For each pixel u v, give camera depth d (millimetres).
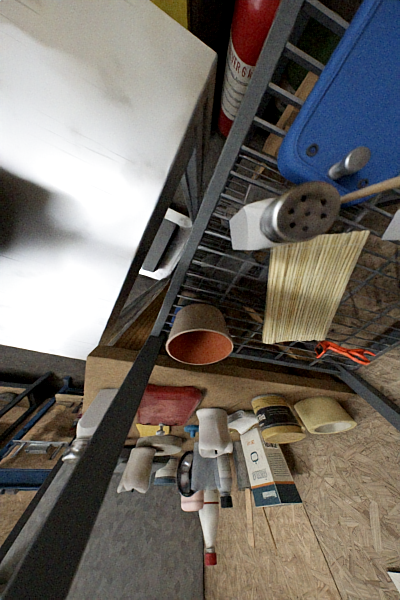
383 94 104
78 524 80
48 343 253
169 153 129
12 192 140
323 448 329
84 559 439
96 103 112
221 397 297
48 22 94
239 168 752
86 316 224
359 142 117
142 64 104
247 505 371
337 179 129
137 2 91
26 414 1550
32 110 113
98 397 249
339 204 74
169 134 122
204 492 453
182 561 477
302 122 110
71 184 138
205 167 238
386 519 228
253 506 416
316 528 291
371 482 254
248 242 115
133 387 158
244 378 262
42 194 142
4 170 131
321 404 294
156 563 463
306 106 107
